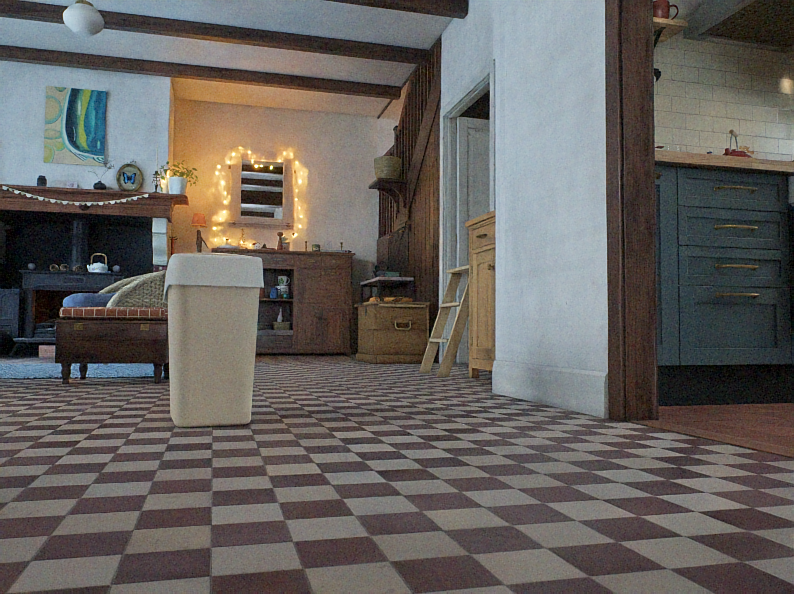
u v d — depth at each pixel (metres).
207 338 1.834
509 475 1.259
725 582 0.725
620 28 2.086
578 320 2.294
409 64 6.323
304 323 7.057
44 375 3.708
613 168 2.082
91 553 0.804
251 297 1.881
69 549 0.818
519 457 1.438
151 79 6.573
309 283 7.086
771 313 2.534
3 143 6.206
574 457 1.441
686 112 3.152
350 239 7.725
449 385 3.330
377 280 6.295
